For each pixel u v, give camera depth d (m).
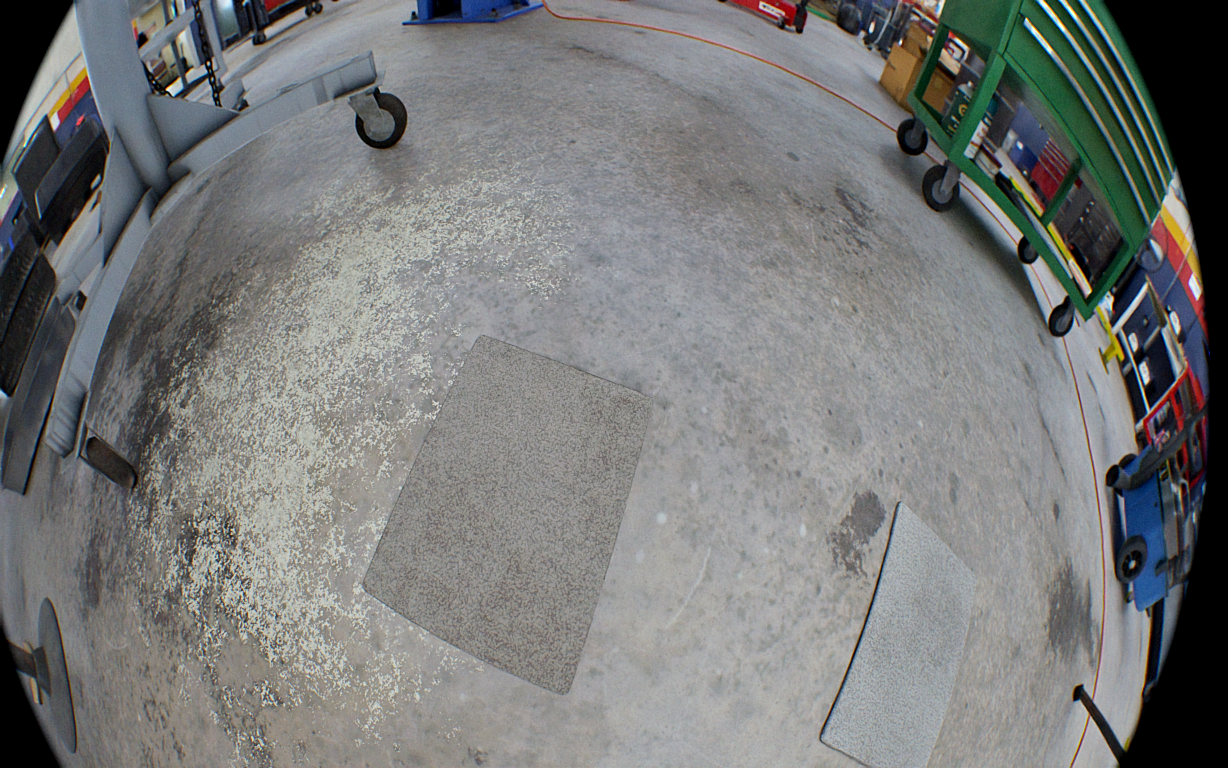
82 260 0.241
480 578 0.285
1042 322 0.618
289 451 0.317
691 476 0.342
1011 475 0.361
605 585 0.295
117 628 0.162
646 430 0.359
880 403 0.396
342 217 0.479
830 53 1.614
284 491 0.299
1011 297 0.616
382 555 0.283
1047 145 2.025
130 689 0.133
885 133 0.944
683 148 0.610
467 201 0.497
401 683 0.242
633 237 0.480
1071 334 0.680
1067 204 1.751
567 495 0.322
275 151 0.605
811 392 0.394
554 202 0.503
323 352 0.372
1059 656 0.199
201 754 0.147
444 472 0.321
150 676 0.160
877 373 0.417
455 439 0.336
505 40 0.903
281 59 1.146
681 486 0.337
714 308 0.435
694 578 0.301
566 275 0.440
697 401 0.377
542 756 0.228
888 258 0.544
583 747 0.234
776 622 0.284
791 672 0.263
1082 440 0.423
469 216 0.482
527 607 0.278
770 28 1.580
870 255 0.537
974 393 0.426
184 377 0.338
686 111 0.697
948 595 0.281
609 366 0.388
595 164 0.557
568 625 0.274
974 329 0.503
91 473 0.234
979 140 0.586
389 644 0.255
